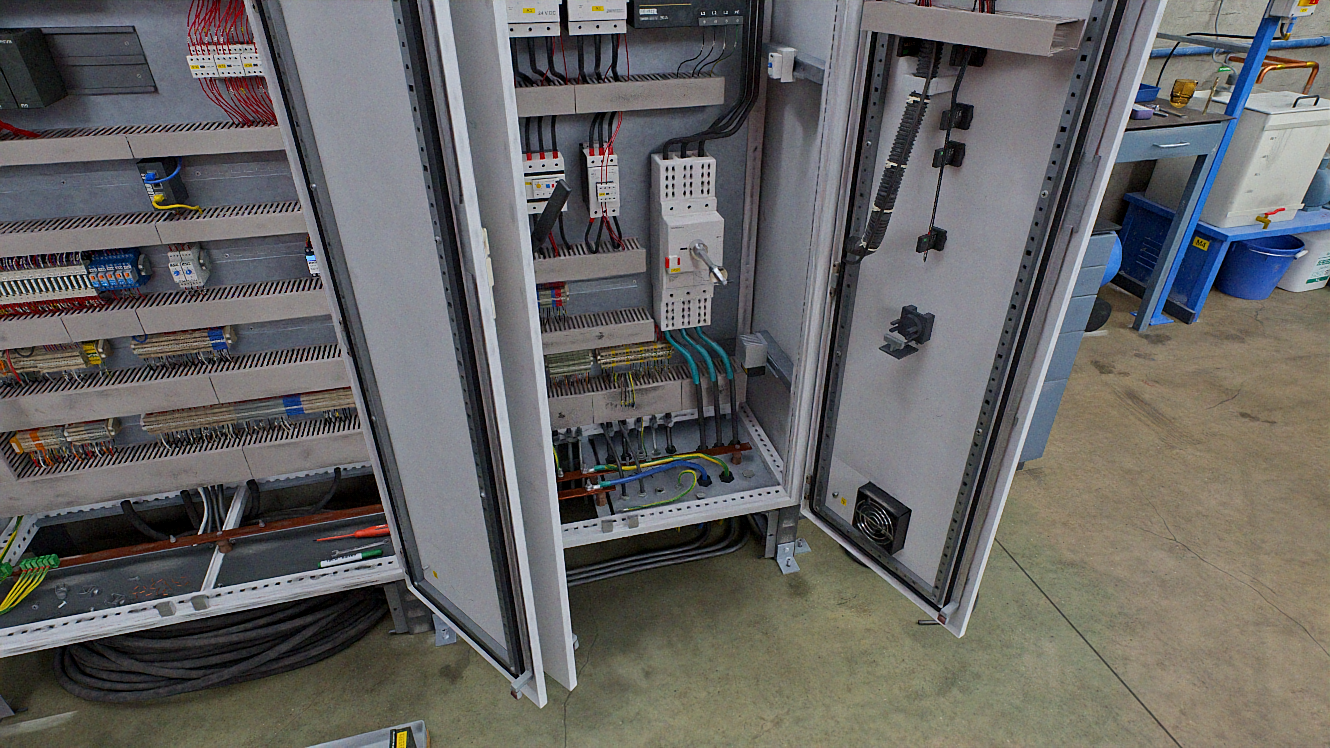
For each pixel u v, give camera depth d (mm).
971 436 1472
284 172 1677
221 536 1833
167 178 1507
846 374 1708
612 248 1969
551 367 2036
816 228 1604
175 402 1784
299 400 1916
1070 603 1998
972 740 1674
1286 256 3340
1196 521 2262
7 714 1725
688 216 1813
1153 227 3433
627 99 1686
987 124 1245
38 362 1692
